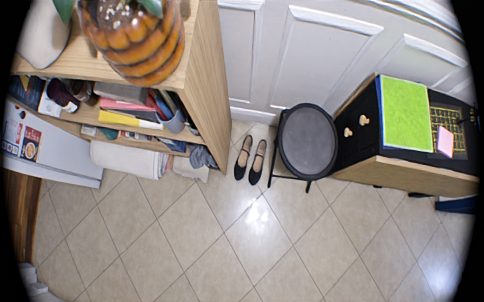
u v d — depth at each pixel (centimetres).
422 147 71.1
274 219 140.7
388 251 136.5
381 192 142.9
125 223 140.7
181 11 42.4
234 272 135.7
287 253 137.3
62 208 142.2
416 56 68.5
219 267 136.2
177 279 135.1
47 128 94.4
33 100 73.3
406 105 73.6
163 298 133.2
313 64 86.0
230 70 100.2
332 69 86.4
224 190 143.9
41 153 91.9
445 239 136.6
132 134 97.3
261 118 142.5
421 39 62.1
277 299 132.9
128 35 27.8
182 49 39.0
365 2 56.8
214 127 78.5
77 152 117.7
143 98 70.1
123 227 140.3
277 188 143.9
